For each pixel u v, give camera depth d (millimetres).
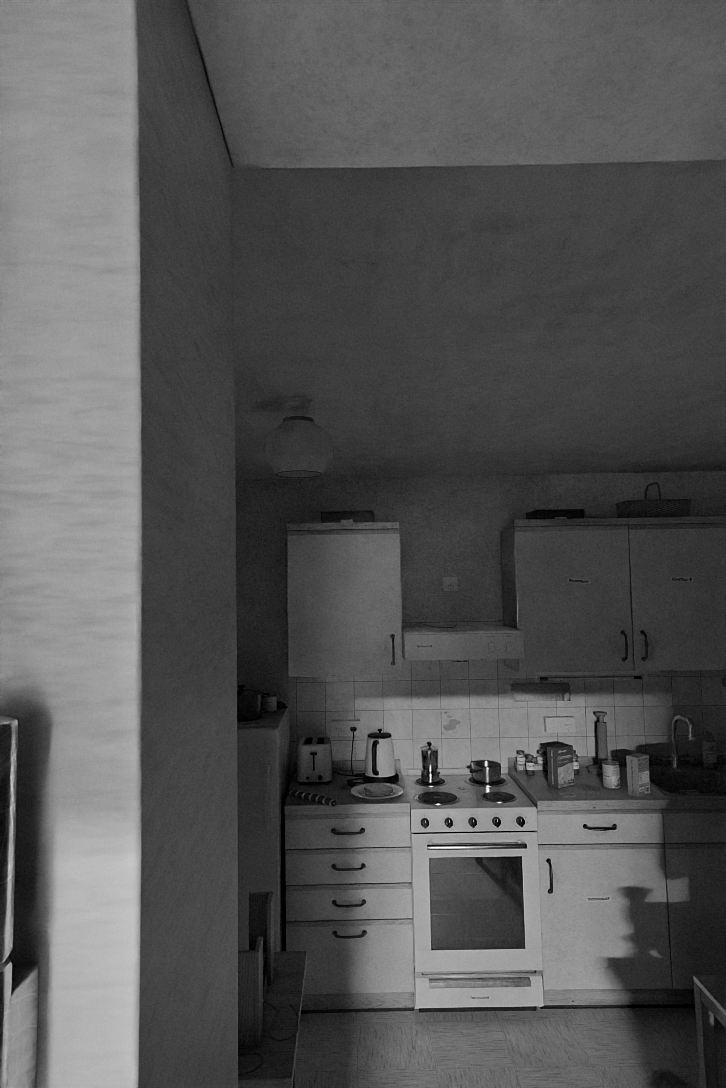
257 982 1833
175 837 199
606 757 3721
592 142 309
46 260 173
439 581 3902
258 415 2468
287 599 3888
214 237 275
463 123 294
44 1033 164
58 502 170
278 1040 1854
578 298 1505
